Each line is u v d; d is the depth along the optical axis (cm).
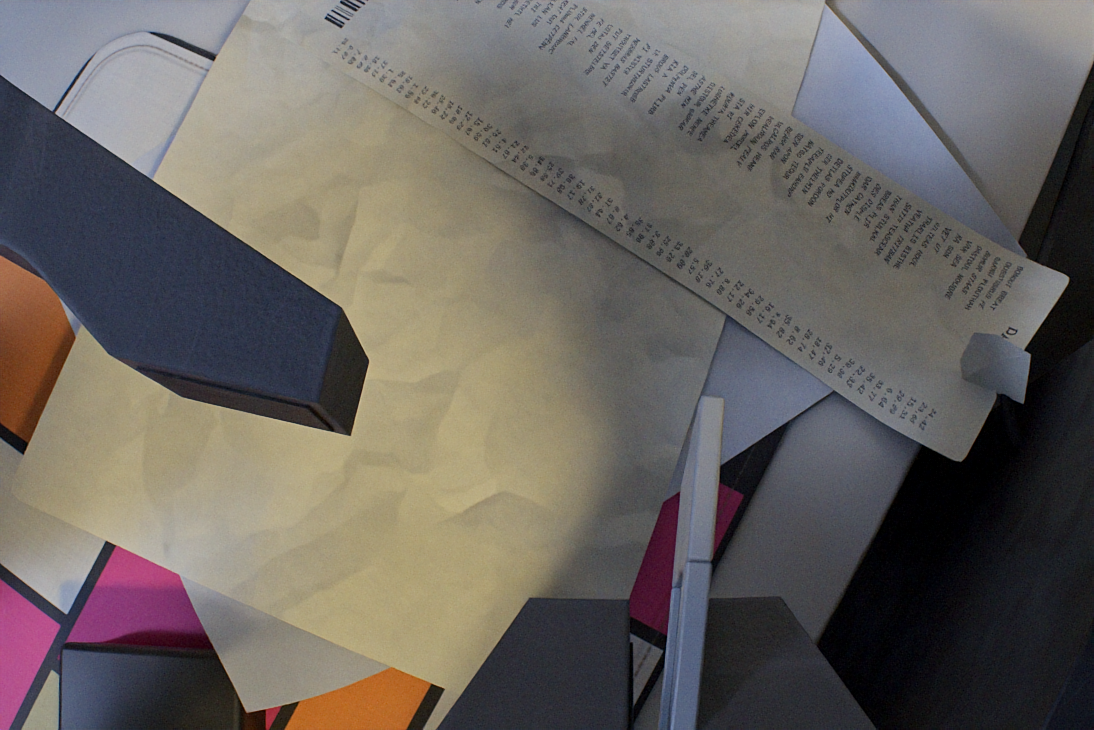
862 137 35.1
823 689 7.8
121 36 39.6
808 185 34.8
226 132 37.3
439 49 37.5
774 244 34.3
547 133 36.1
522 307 34.3
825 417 33.0
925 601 31.7
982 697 21.3
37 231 9.1
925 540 37.0
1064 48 35.4
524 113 36.4
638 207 35.0
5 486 34.9
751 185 34.9
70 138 9.3
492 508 32.9
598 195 35.2
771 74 36.0
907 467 32.3
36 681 33.0
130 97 38.5
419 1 38.2
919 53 35.9
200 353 9.0
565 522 32.6
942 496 38.3
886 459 32.4
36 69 39.7
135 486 34.2
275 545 33.0
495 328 34.3
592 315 34.0
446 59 37.3
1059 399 28.3
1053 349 84.9
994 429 35.2
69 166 9.2
